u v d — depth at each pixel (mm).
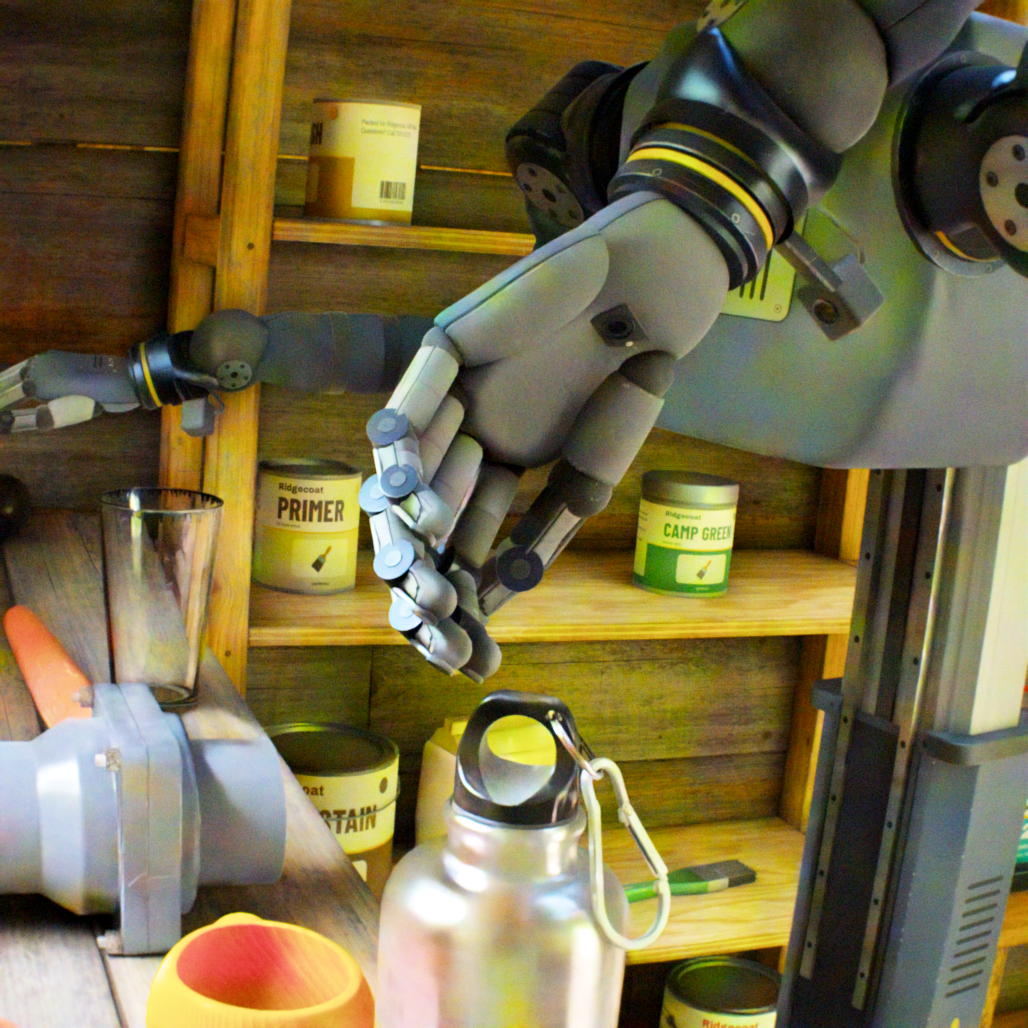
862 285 618
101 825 710
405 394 502
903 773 1067
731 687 2108
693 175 516
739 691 2113
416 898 434
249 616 1526
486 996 422
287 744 1737
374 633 1533
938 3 532
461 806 440
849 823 1118
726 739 2118
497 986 422
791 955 1172
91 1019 660
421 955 429
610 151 1054
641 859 1983
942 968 1070
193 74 1644
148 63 1679
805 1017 1157
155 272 1733
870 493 1091
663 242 512
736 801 2150
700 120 520
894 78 559
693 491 1737
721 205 515
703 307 531
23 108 1639
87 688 790
